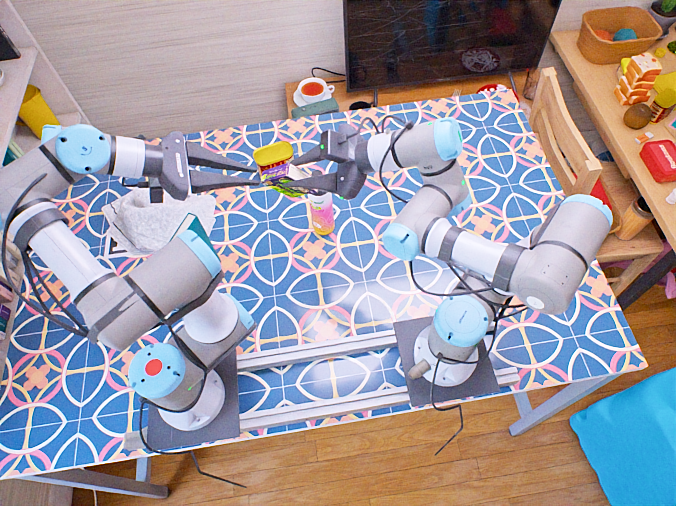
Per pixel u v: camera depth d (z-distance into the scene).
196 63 1.734
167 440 0.902
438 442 1.773
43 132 0.663
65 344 1.047
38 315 1.086
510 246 0.638
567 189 1.390
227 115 1.966
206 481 1.728
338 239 1.167
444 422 1.809
